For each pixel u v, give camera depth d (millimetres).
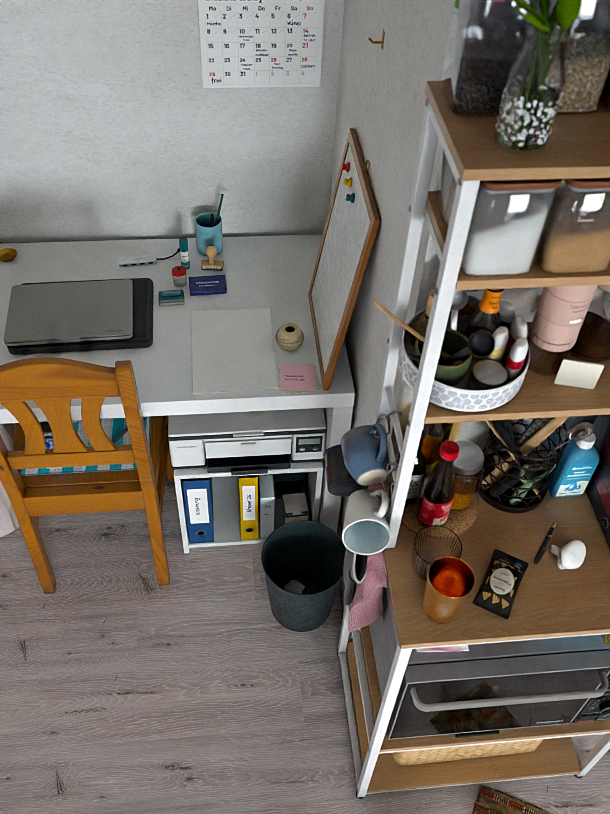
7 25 1882
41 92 2009
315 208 2345
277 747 2098
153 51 1960
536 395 1257
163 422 2238
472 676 1521
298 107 2105
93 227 2319
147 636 2292
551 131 959
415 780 2002
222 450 2137
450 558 1353
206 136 2141
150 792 2014
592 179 933
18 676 2200
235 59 1983
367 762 1821
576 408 1242
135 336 2027
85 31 1909
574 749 2068
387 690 1530
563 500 1580
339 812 1998
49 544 2482
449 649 1532
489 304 1215
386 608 1675
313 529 2268
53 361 1656
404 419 1578
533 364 1304
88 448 1938
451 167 956
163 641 2283
